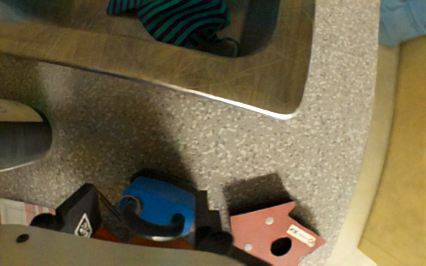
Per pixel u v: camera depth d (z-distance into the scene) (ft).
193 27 1.081
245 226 0.551
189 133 0.601
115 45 0.583
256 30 0.850
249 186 0.608
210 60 0.592
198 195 0.401
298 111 0.605
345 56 0.611
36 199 0.589
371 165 3.688
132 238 0.557
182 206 0.425
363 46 0.613
